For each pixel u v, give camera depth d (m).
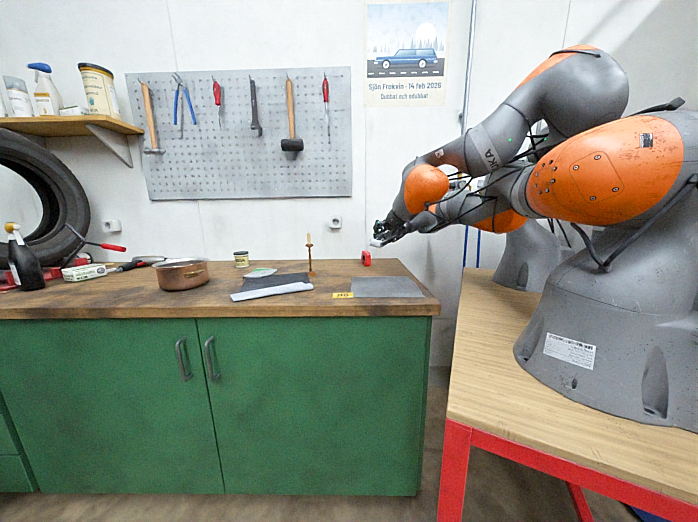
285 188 1.314
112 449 0.900
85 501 1.007
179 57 1.199
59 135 1.267
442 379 1.590
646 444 0.318
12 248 0.887
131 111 1.259
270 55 1.189
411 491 0.917
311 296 0.806
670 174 0.306
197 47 1.188
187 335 0.786
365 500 0.990
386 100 1.223
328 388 0.821
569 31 1.143
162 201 1.360
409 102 1.223
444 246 1.386
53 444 0.900
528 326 0.494
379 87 1.210
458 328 0.629
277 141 1.261
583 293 0.390
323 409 0.841
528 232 0.884
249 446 0.884
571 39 1.150
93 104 1.097
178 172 1.306
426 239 1.379
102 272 1.105
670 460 0.298
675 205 0.324
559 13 1.128
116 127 1.163
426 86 1.205
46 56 1.210
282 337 0.781
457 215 0.900
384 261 1.317
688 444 0.317
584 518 0.815
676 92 1.191
